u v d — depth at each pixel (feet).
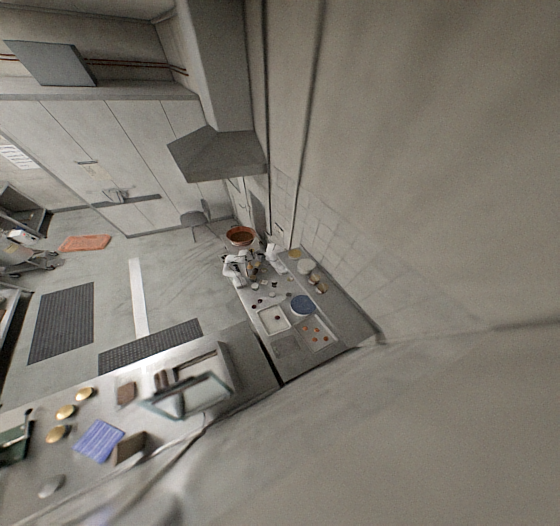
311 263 4.497
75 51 6.666
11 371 6.515
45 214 12.397
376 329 3.798
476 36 1.222
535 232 1.392
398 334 3.338
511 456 0.699
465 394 1.162
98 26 7.542
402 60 1.593
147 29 8.051
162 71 9.214
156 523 1.104
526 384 1.011
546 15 1.003
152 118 7.169
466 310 2.093
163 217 11.033
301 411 2.202
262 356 4.959
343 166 2.673
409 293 2.688
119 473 3.307
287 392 3.599
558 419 0.752
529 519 0.522
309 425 1.735
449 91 1.439
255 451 1.726
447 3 1.260
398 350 2.852
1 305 7.482
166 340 7.467
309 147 3.109
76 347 7.121
